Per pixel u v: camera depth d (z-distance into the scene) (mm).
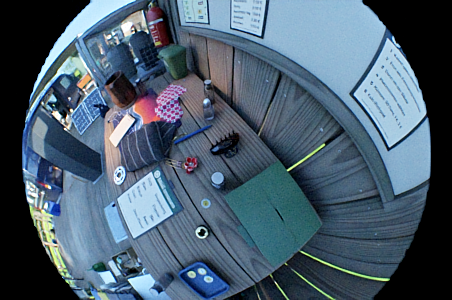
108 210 1031
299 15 81
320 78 139
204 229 275
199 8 197
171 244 269
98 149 1365
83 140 1458
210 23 233
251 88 335
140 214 295
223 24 208
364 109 95
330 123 183
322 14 52
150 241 267
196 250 267
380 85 50
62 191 979
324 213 311
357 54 58
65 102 1436
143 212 298
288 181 256
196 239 280
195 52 459
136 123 424
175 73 485
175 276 227
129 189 323
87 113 1450
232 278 232
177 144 387
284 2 74
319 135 223
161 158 344
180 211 308
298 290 335
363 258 131
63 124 1417
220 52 330
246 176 348
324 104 153
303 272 462
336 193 238
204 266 232
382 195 87
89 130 1547
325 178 260
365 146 111
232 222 299
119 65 615
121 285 459
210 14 201
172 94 477
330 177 242
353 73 83
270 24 133
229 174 350
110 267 676
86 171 938
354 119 114
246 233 227
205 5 175
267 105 323
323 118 192
